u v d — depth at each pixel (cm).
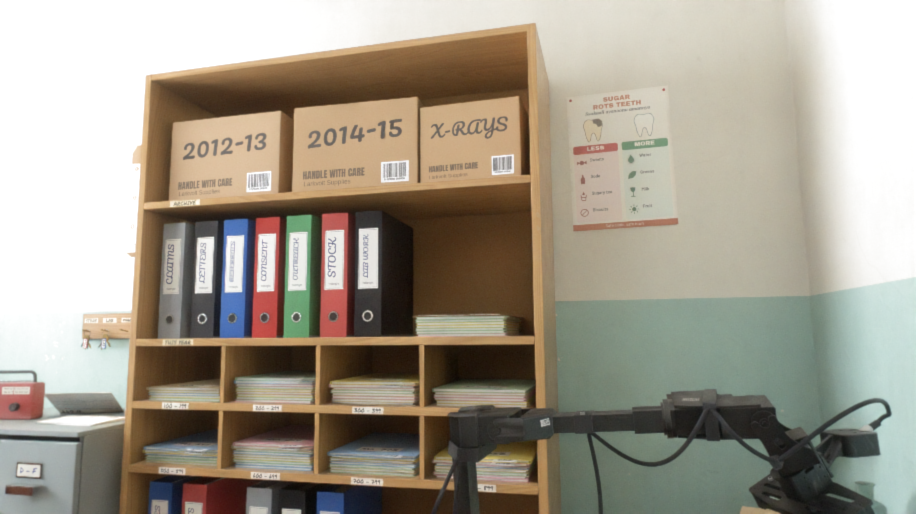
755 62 169.7
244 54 212.4
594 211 175.5
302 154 163.2
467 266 180.8
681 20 176.2
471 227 182.0
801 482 66.2
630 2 180.6
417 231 186.1
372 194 154.0
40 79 234.4
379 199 159.8
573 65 182.5
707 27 174.1
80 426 163.8
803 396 156.7
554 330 167.1
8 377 220.7
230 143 169.9
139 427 165.1
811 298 157.9
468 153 152.6
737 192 166.7
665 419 68.8
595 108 179.2
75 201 222.9
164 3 223.9
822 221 147.9
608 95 178.7
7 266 227.1
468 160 152.4
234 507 171.2
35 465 155.8
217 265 167.9
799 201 162.5
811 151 153.6
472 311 178.8
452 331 146.3
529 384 154.3
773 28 169.6
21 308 223.1
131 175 218.0
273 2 212.1
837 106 135.9
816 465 66.8
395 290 165.5
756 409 66.0
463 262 181.3
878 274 119.0
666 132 173.2
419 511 175.4
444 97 189.3
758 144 166.8
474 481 77.4
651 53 177.2
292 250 162.0
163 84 177.5
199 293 167.6
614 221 173.7
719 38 172.9
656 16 178.1
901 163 108.2
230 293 165.1
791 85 166.5
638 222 172.0
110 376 209.9
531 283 175.5
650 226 171.3
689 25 175.4
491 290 178.1
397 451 150.1
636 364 167.7
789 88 166.6
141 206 169.9
